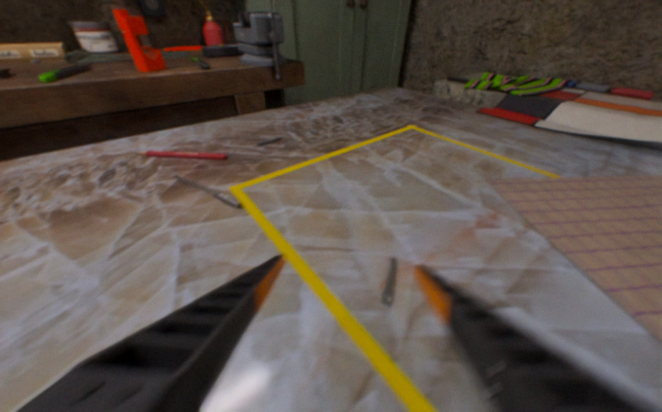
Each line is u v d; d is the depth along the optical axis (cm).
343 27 106.7
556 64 96.3
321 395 16.7
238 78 67.6
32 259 25.5
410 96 83.5
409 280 24.2
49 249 26.6
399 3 119.9
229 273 24.5
